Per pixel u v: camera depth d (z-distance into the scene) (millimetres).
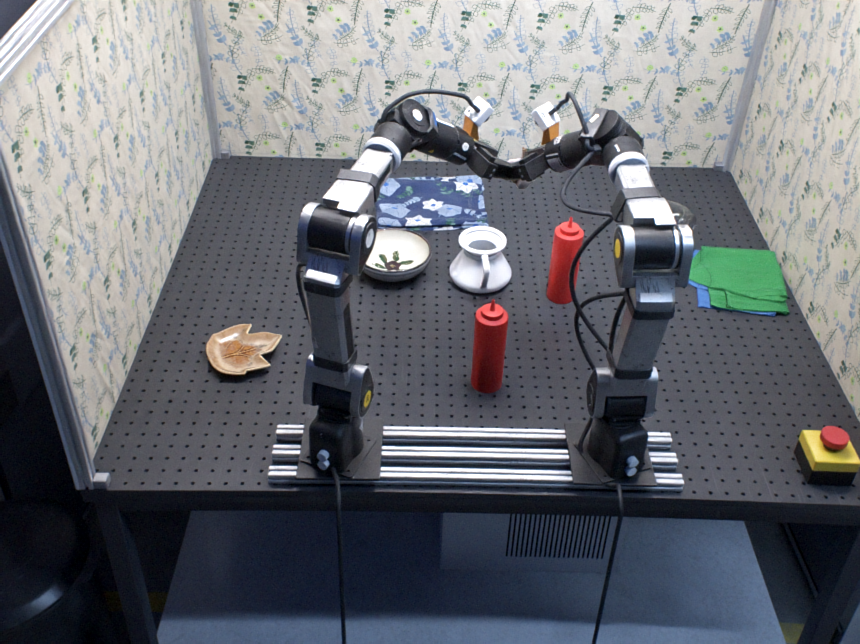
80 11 1400
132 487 1450
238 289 1854
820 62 1811
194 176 2088
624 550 2060
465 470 1469
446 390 1641
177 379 1643
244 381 1644
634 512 1504
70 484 2238
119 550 1549
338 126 2234
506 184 2216
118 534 1525
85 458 1404
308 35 2097
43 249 1277
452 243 2009
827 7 1792
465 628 1895
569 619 1921
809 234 1833
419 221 2040
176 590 1946
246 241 1990
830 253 1740
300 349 1716
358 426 1440
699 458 1536
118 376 1601
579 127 2240
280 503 1486
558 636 1890
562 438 1533
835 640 2130
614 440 1417
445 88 2176
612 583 1992
